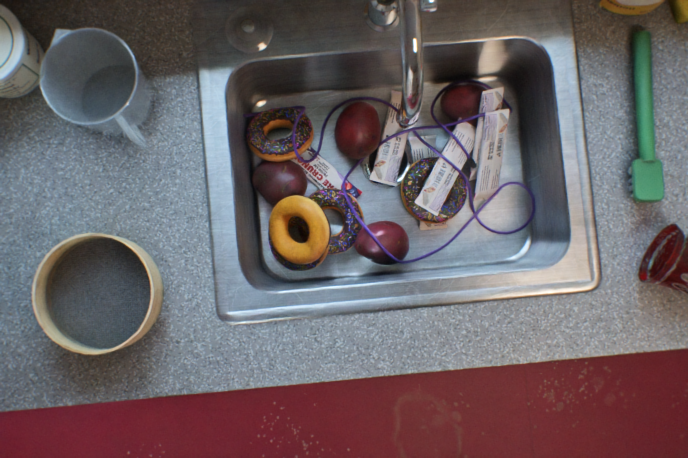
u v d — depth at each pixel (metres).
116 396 1.207
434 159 1.356
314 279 1.387
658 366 2.103
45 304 1.190
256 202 1.395
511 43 1.266
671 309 1.216
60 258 1.208
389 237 1.316
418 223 1.395
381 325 1.214
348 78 1.360
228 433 2.092
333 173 1.384
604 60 1.240
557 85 1.235
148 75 1.238
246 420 2.094
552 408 2.096
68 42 1.241
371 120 1.348
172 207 1.225
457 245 1.392
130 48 1.241
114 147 1.231
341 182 1.383
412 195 1.346
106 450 2.089
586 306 1.216
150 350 1.212
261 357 1.211
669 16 1.245
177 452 2.088
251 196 1.371
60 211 1.225
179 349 1.212
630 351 1.212
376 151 1.402
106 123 1.234
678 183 1.228
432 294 1.215
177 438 2.091
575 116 1.231
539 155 1.325
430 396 2.098
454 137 1.335
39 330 1.213
